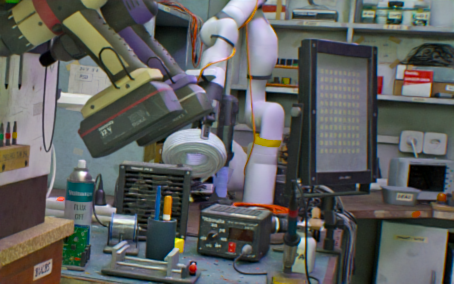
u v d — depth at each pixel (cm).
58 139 281.1
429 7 339.7
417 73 333.1
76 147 279.1
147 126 97.5
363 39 355.9
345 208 283.8
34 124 138.7
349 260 251.5
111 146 99.0
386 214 287.2
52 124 146.6
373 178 198.0
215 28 240.2
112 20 123.1
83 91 277.1
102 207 223.0
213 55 237.5
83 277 161.9
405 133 348.9
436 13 346.1
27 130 136.1
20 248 130.1
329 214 197.7
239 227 184.8
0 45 104.9
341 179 190.4
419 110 350.7
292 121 185.1
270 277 162.4
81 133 100.4
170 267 160.6
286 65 352.2
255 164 266.1
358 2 356.0
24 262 136.7
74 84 278.0
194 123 237.2
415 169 315.3
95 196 225.2
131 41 123.5
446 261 317.8
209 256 188.7
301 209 264.2
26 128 135.6
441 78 339.5
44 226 145.0
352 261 257.0
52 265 149.5
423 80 332.3
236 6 246.3
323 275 177.3
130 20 122.8
